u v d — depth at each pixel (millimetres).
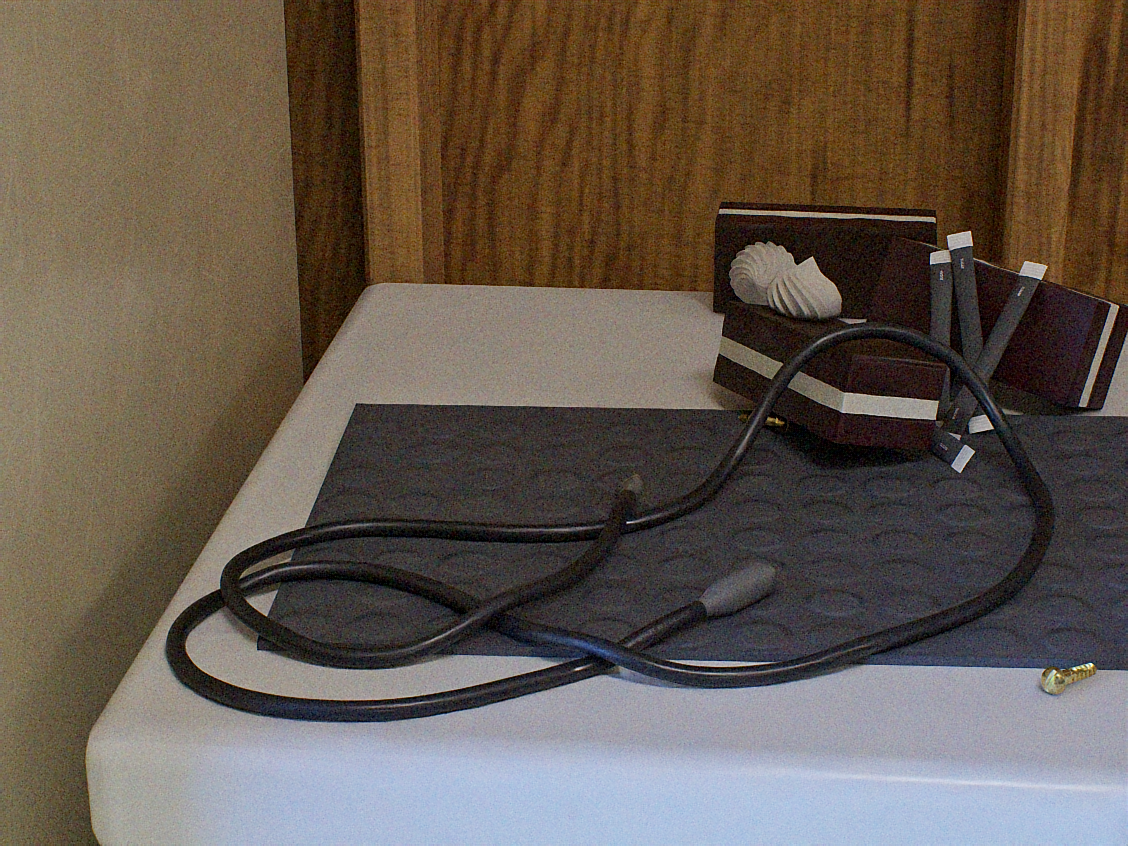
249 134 1241
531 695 838
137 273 1043
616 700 834
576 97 1496
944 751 798
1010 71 1403
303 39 1501
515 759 801
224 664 862
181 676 844
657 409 1098
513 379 1150
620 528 941
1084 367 1077
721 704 830
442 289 1287
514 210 1529
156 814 821
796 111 1483
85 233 966
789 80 1476
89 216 971
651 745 803
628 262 1534
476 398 1125
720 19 1467
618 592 909
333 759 807
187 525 1143
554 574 899
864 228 1214
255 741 812
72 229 949
